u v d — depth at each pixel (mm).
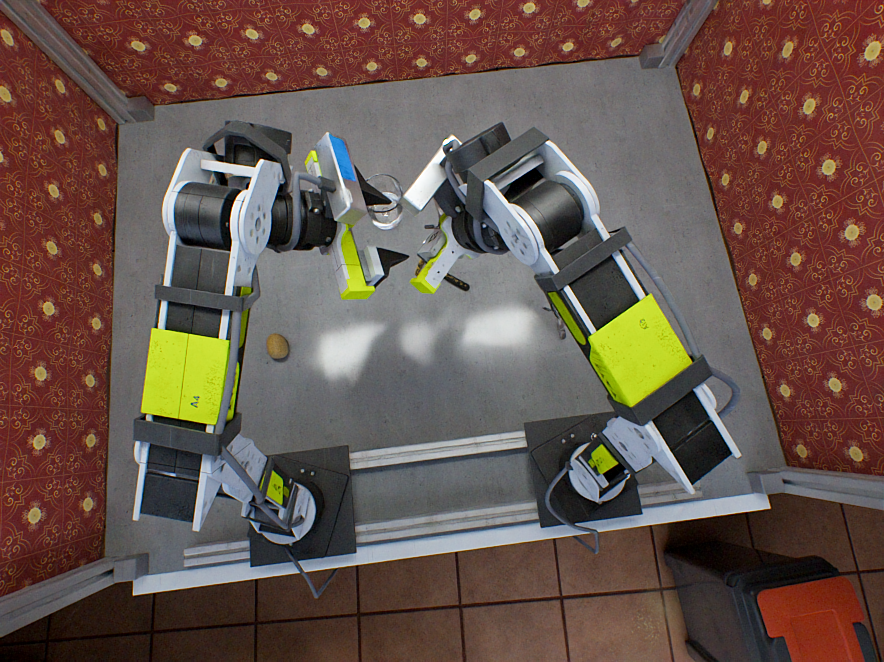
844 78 682
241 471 413
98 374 888
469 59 1028
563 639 1499
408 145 1026
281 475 590
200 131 1031
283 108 1046
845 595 1074
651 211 993
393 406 899
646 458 435
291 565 837
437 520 824
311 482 810
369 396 903
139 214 986
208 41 910
